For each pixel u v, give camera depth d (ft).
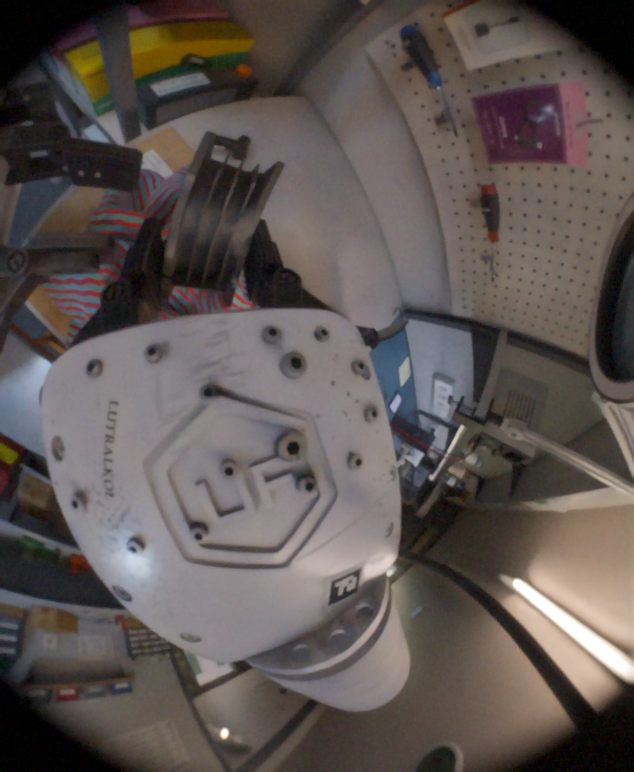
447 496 6.075
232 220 0.181
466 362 1.589
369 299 1.319
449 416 2.673
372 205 0.970
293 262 0.857
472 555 3.356
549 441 0.489
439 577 4.041
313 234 0.845
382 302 1.430
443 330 1.543
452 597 2.298
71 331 0.297
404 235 1.043
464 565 3.284
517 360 1.028
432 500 5.127
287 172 0.578
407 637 1.876
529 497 1.085
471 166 0.318
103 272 0.252
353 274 1.131
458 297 1.091
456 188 0.481
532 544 1.332
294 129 0.423
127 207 0.231
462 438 1.153
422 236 0.950
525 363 0.967
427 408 3.086
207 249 0.196
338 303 1.151
